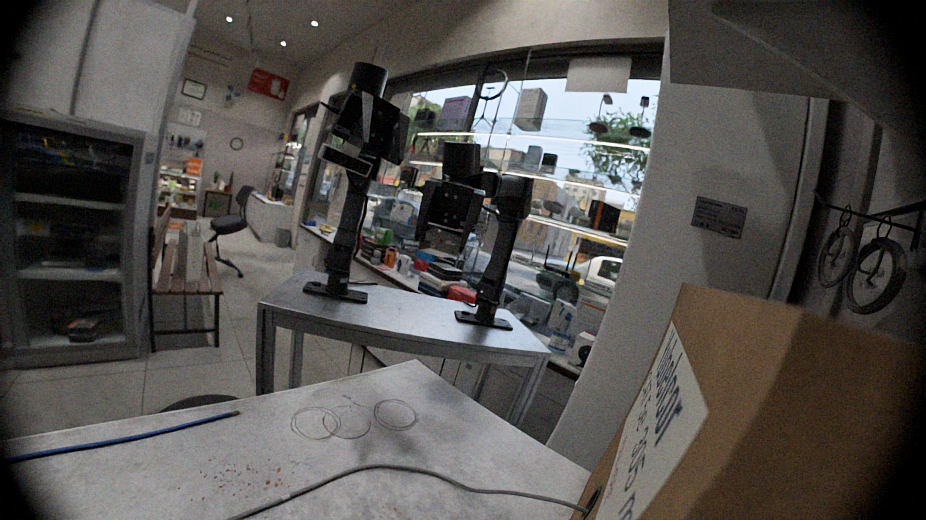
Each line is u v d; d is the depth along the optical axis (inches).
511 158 73.02
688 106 15.76
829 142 11.12
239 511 7.52
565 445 20.31
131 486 6.28
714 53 9.29
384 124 15.08
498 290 32.03
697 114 15.40
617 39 58.07
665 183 17.09
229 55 167.27
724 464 2.18
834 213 10.03
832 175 10.59
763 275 12.81
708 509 2.17
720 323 4.42
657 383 8.71
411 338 26.32
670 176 16.85
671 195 16.83
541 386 47.97
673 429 4.52
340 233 28.40
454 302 40.27
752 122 13.05
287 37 159.47
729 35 7.96
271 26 144.83
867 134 7.40
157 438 8.53
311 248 110.52
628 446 8.16
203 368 50.90
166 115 49.69
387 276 75.37
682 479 2.97
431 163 99.39
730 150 14.12
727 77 10.23
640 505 3.89
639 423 8.43
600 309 58.35
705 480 2.37
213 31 149.77
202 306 74.53
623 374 18.24
